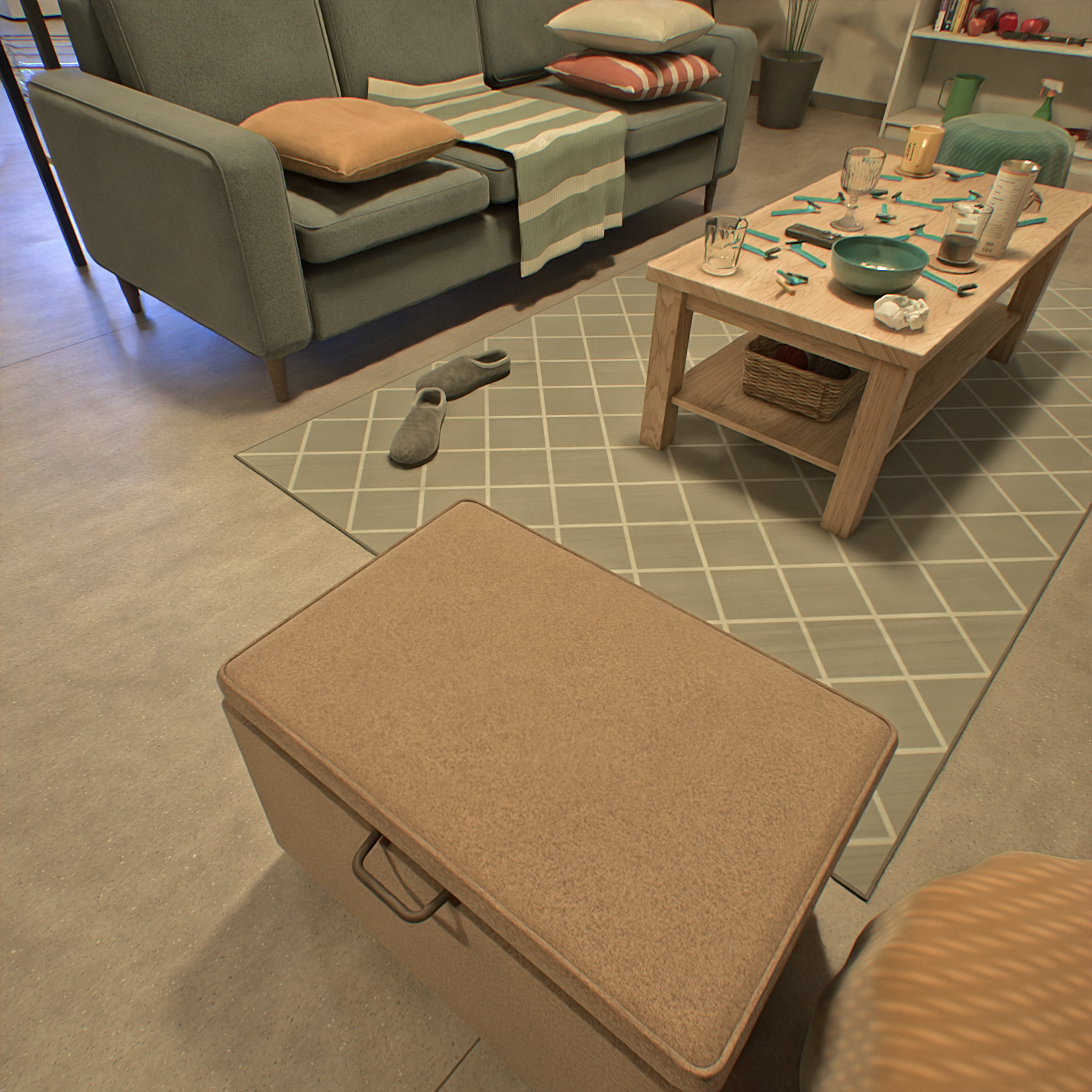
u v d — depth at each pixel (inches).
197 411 75.02
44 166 92.15
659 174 103.80
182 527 62.16
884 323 53.55
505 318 91.92
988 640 54.71
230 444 71.00
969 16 140.83
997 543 62.63
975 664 53.03
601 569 37.13
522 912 24.91
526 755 28.77
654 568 59.47
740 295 57.35
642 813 27.22
